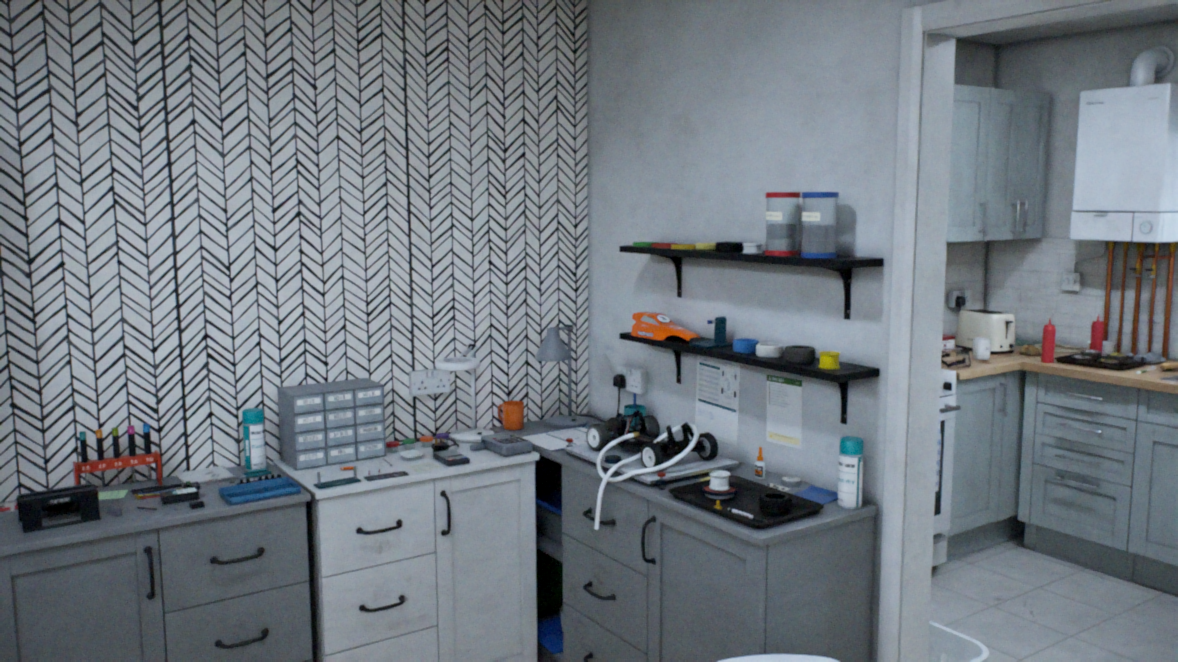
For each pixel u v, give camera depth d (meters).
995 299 5.201
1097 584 4.179
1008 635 3.697
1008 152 4.705
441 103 3.357
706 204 3.172
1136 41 4.506
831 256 2.614
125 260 2.849
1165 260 4.468
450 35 3.349
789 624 2.521
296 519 2.789
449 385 3.455
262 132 3.029
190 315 2.968
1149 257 4.425
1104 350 4.572
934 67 2.467
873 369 2.623
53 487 2.807
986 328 4.650
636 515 2.871
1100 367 4.256
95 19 2.738
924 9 2.418
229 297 3.027
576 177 3.703
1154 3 2.063
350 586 2.904
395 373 3.370
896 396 2.583
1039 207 4.890
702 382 3.258
